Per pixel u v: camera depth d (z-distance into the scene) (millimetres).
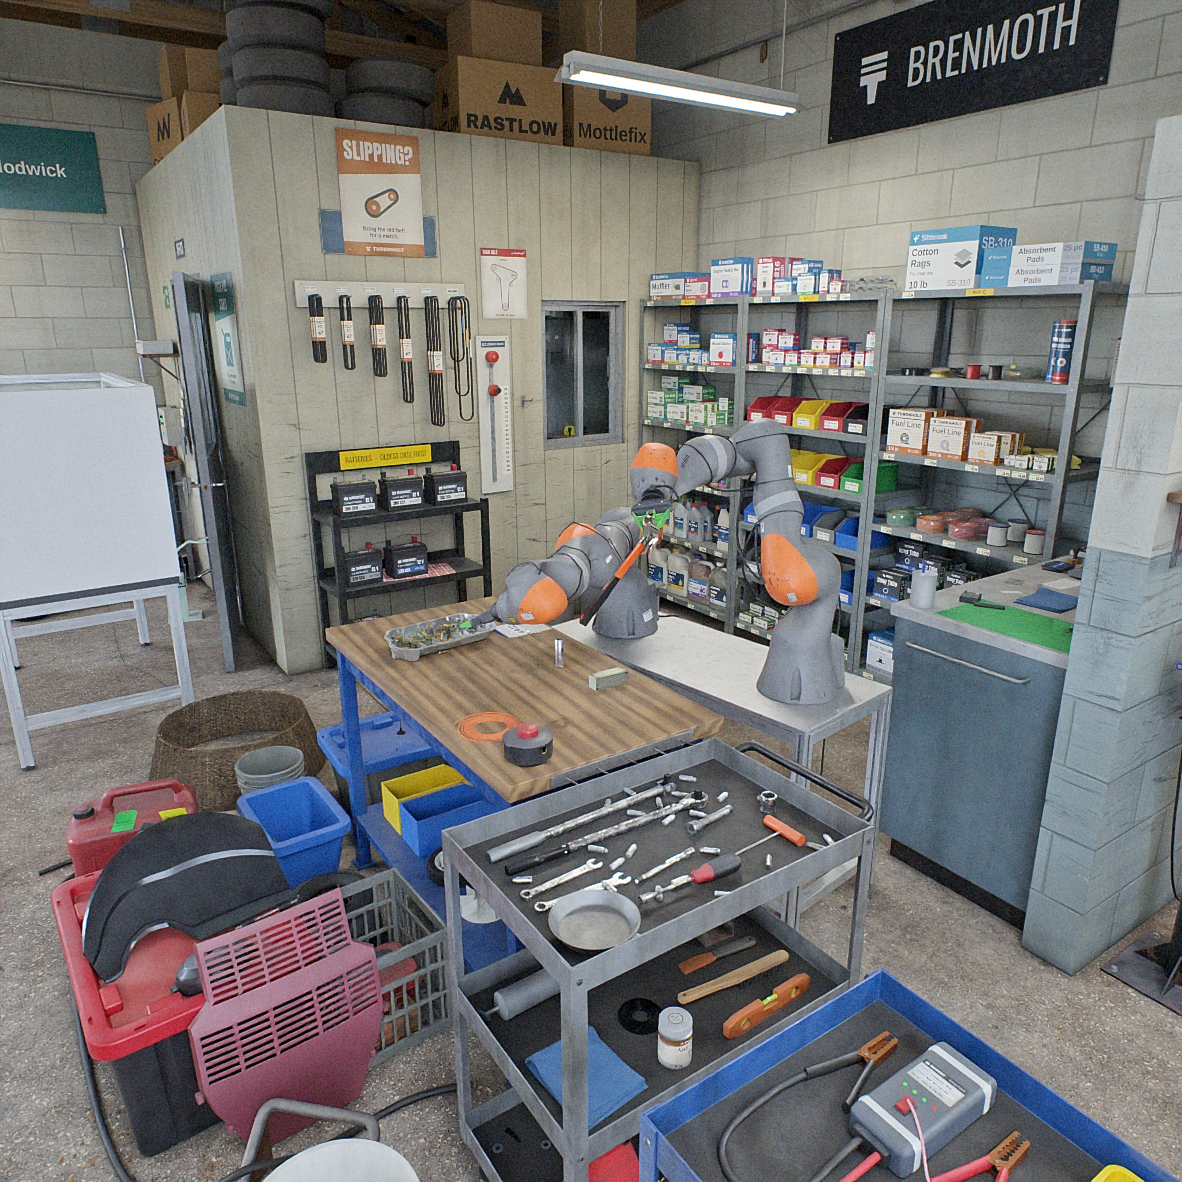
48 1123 2022
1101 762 2283
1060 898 2443
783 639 2534
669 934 1391
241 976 1946
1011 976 2459
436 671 2415
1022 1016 2318
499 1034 1671
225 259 4243
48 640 5134
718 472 2480
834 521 4548
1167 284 1976
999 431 3724
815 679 2524
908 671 2806
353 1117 1844
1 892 2849
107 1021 1826
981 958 2529
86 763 3687
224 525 4926
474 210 4567
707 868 1556
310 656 4647
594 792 1827
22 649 4993
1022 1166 1041
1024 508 3950
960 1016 2319
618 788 1864
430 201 4427
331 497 4506
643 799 1818
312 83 4209
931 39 3943
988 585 3001
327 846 2829
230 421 4738
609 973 1334
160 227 5470
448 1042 2244
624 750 1969
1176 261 1953
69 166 5740
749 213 5025
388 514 4320
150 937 2112
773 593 2476
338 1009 2080
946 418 3766
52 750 3801
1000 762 2585
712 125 5151
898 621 2807
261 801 3024
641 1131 1058
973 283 3542
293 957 2004
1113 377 2270
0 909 2766
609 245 5068
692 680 2702
